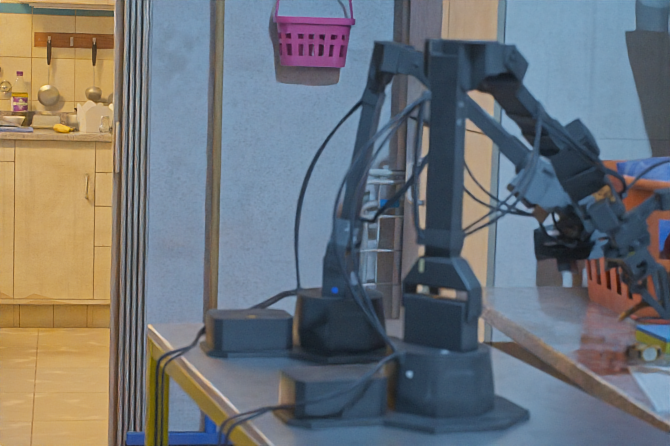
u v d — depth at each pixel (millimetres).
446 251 1934
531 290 3004
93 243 7285
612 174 2136
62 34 7651
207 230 4133
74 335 7198
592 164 2076
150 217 4106
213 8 4072
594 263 2870
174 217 4116
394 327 2555
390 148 4186
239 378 2136
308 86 4133
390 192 4199
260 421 1900
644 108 3209
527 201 2240
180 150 4099
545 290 3009
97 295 7314
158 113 4079
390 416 1907
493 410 1956
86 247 7282
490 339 3213
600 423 1945
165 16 4055
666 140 3224
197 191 4118
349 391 1890
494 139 2253
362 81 4154
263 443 1829
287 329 2295
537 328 2600
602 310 2800
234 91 4104
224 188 4128
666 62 3205
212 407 2085
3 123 7273
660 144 3223
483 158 3229
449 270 1926
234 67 4097
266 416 1927
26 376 6312
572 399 2073
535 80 3166
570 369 2348
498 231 3189
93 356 6744
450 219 1926
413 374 1912
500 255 3196
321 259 4190
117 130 4082
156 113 4079
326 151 4160
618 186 2696
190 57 4076
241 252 4154
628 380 2214
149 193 4099
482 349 1950
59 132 7263
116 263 4156
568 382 3249
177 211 4115
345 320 2291
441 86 1921
